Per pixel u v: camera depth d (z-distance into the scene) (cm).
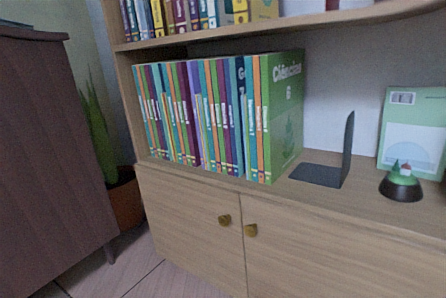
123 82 71.4
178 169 70.7
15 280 70.1
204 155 67.0
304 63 68.0
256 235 58.8
